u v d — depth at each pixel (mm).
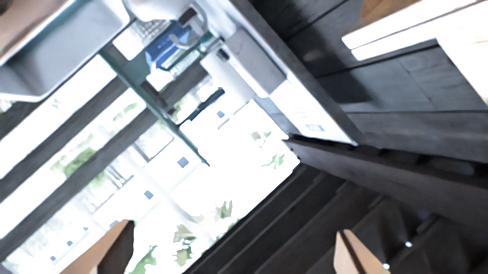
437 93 1001
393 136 1434
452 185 1251
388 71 1111
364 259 123
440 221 1536
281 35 1557
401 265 1506
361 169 1964
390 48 369
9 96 860
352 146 2779
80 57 1058
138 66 1997
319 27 1243
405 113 1223
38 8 699
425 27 308
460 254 1540
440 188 1347
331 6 1089
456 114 1005
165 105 3151
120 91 3093
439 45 865
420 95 1073
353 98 1461
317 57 1438
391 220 1929
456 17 275
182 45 1446
